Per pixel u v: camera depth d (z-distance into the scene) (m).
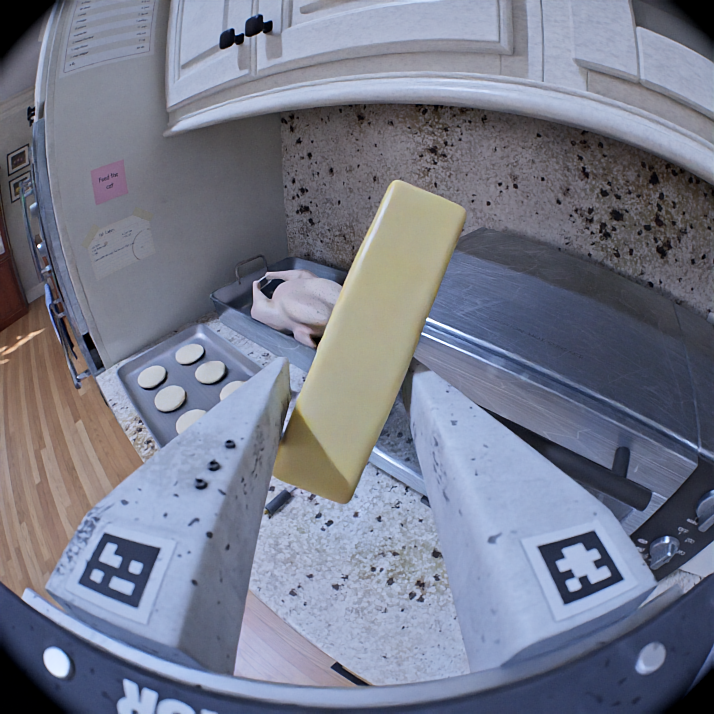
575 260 0.446
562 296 0.343
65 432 1.535
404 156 0.616
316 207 0.826
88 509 1.182
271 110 0.356
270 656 0.832
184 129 0.480
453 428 0.087
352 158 0.690
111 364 0.650
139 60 0.383
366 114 0.609
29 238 0.516
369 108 0.597
